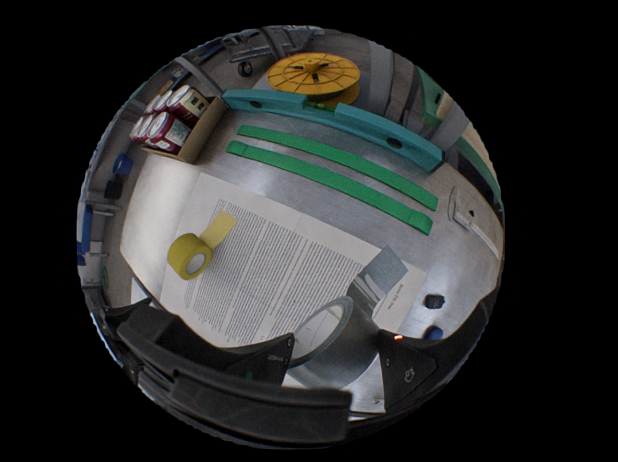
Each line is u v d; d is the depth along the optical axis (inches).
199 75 12.20
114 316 6.19
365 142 10.00
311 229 10.52
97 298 62.67
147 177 14.48
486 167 5.76
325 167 10.51
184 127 10.28
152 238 13.65
